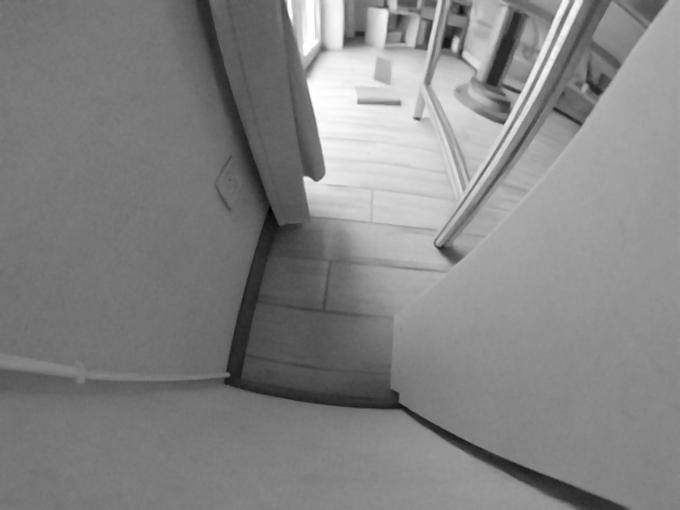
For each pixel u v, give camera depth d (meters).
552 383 0.093
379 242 0.703
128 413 0.130
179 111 0.239
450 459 0.153
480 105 1.167
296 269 0.657
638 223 0.050
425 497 0.093
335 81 1.307
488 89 1.125
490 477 0.100
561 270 0.109
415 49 1.970
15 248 0.063
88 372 0.119
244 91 0.303
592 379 0.063
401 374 0.437
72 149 0.105
